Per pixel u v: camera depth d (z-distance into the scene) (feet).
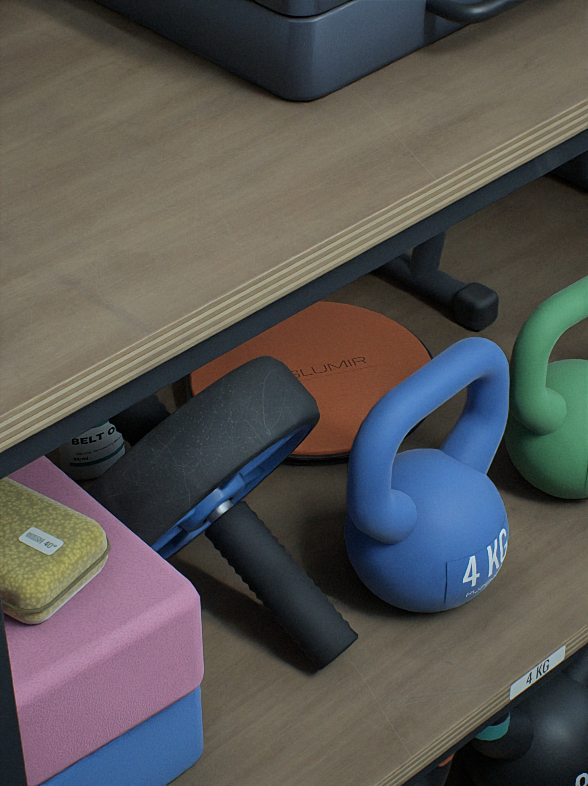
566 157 3.170
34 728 3.233
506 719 4.766
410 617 4.002
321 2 2.982
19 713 3.188
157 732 3.530
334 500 4.283
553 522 4.222
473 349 3.789
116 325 2.638
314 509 4.261
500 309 4.827
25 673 3.208
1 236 2.807
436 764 3.845
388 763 3.701
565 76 3.152
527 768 4.916
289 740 3.747
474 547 3.855
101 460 4.316
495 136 3.010
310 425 3.921
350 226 2.821
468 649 3.930
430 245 4.781
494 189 3.069
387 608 4.023
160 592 3.353
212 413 3.658
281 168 2.943
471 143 2.994
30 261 2.758
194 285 2.709
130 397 2.685
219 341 2.764
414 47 3.195
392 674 3.879
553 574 4.096
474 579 3.884
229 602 4.040
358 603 4.035
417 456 3.931
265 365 3.794
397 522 3.780
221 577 4.098
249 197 2.881
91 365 2.571
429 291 4.808
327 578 4.093
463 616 4.003
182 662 3.417
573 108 3.080
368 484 3.680
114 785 3.505
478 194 3.044
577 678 5.034
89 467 4.314
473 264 4.979
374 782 3.665
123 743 3.466
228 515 3.849
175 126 3.040
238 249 2.776
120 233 2.811
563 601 4.034
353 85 3.135
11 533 3.327
